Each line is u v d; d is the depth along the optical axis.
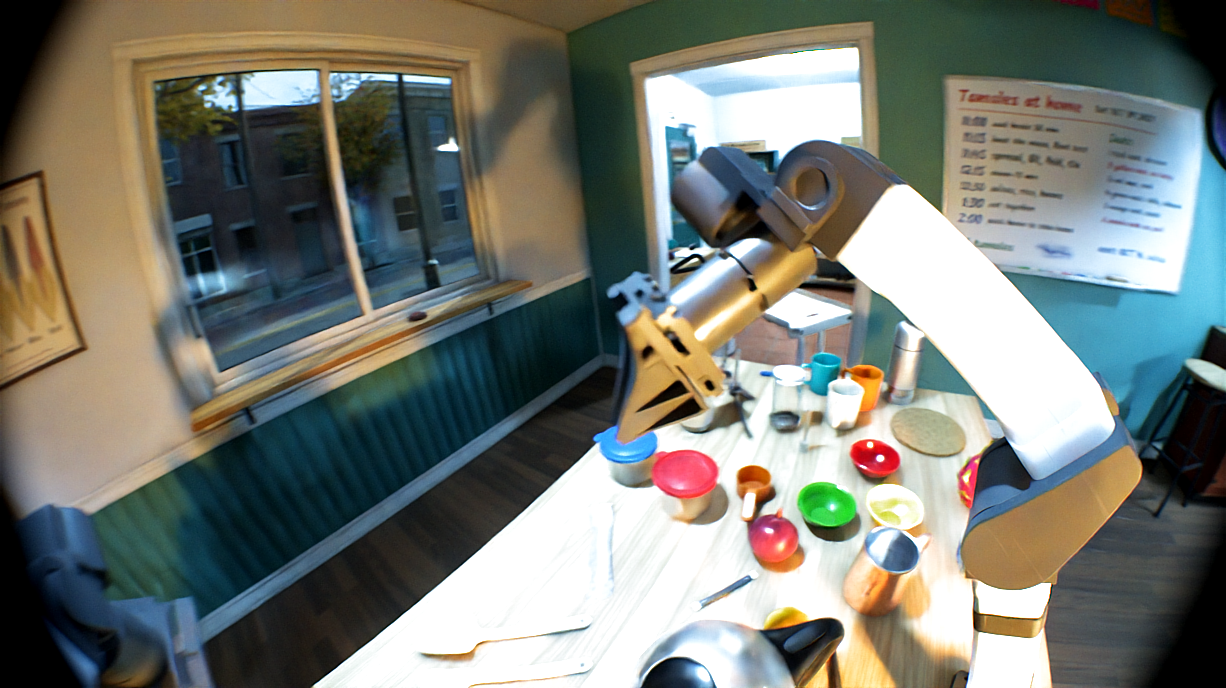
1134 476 0.079
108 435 0.632
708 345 0.261
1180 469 0.621
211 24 0.730
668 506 0.657
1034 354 0.131
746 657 0.207
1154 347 0.914
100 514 0.557
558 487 0.730
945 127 1.359
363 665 0.361
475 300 1.874
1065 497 0.110
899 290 0.183
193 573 0.836
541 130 2.298
